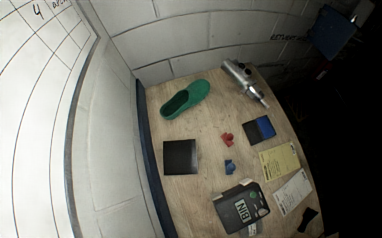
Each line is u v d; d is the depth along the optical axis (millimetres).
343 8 279
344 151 1042
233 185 416
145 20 345
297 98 1522
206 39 500
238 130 511
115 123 301
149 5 300
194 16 384
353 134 1111
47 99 100
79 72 178
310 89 1583
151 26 375
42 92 91
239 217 278
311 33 503
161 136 523
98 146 205
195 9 358
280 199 360
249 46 594
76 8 148
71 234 61
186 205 394
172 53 523
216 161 463
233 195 317
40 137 80
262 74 901
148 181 363
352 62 1001
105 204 155
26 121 63
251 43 579
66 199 84
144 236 201
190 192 416
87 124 194
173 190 423
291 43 615
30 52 65
